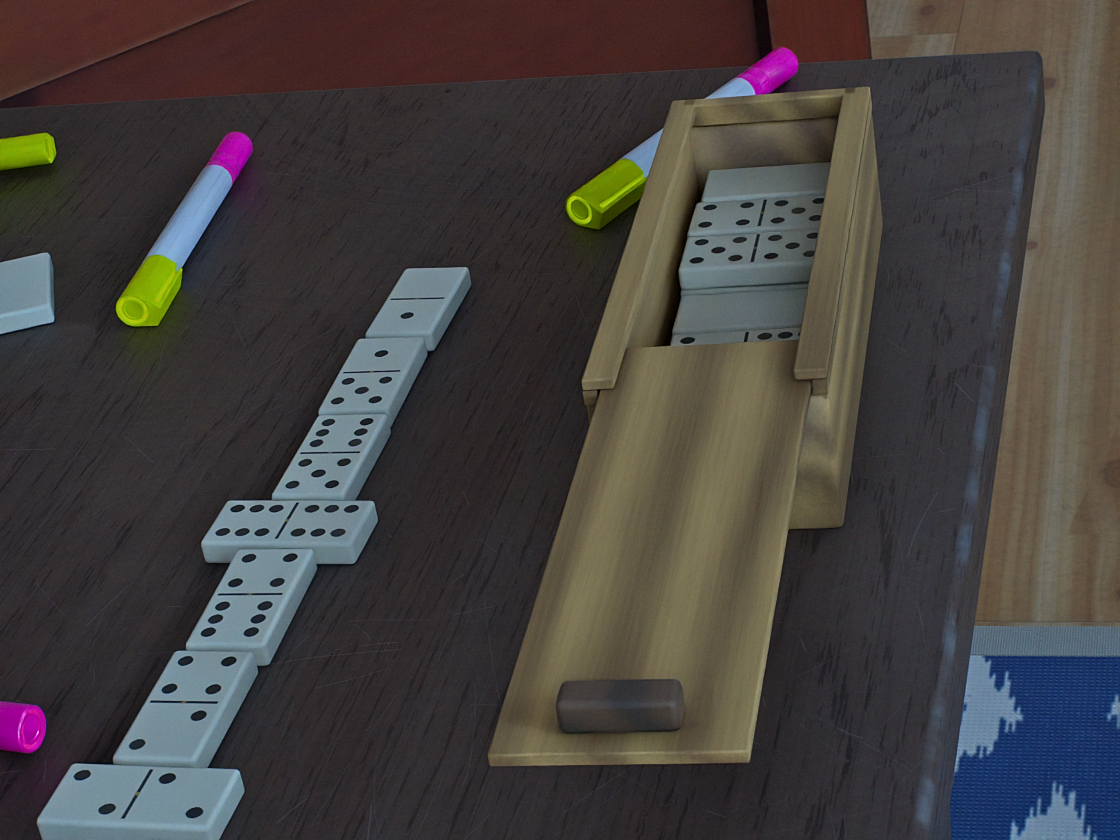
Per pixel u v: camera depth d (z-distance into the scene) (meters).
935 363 0.762
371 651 0.672
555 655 0.574
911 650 0.635
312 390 0.809
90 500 0.768
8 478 0.788
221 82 1.659
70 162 1.015
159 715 0.647
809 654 0.640
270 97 1.044
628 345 0.716
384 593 0.696
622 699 0.540
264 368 0.828
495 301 0.845
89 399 0.828
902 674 0.627
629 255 0.741
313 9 1.687
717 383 0.674
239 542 0.718
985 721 1.318
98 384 0.836
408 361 0.799
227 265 0.904
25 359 0.862
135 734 0.641
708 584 0.590
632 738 0.542
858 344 0.751
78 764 0.634
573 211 0.885
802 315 0.758
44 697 0.677
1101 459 1.534
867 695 0.622
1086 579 1.426
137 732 0.642
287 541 0.714
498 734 0.551
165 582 0.719
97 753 0.650
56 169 1.010
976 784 1.274
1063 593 1.417
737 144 0.838
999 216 0.843
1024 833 1.236
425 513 0.731
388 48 1.736
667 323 0.780
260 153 0.992
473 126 0.982
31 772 0.647
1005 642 1.376
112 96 1.611
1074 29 2.137
